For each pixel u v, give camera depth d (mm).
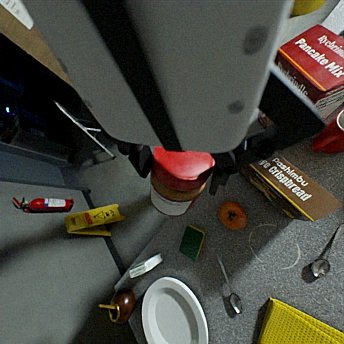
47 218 1436
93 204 2120
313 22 1249
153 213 1548
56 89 4913
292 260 310
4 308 790
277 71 51
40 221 1360
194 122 59
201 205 442
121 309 402
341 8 395
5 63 4366
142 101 55
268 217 351
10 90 2956
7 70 4468
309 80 206
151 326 396
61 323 883
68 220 1319
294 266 306
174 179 119
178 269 425
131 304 419
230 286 352
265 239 342
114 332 1014
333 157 321
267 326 292
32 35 960
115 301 417
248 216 373
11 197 1375
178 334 367
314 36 219
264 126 403
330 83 192
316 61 208
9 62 4406
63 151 2624
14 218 1229
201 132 63
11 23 880
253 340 306
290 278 304
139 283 476
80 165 2636
